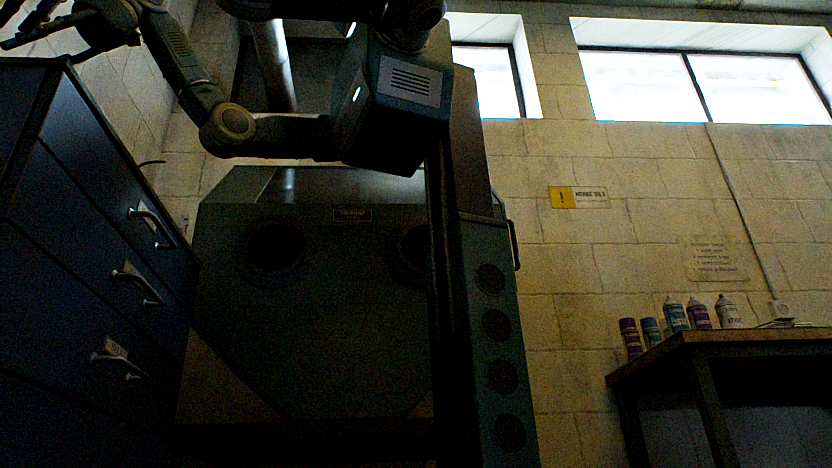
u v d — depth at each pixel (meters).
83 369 0.705
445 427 0.899
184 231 1.203
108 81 1.973
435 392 0.956
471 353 0.862
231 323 1.277
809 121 3.484
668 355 1.695
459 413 0.862
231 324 1.276
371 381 1.236
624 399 1.993
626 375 1.923
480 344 0.875
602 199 2.554
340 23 1.330
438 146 1.118
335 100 1.229
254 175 1.706
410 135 1.087
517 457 0.806
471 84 1.209
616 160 2.683
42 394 0.616
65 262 0.664
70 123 0.675
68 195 0.671
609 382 2.058
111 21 0.992
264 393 1.250
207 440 1.145
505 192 2.530
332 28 3.205
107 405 0.770
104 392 0.761
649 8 3.315
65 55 0.961
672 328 1.816
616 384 2.053
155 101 2.410
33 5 1.528
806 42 3.475
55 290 0.642
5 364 0.553
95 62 1.878
